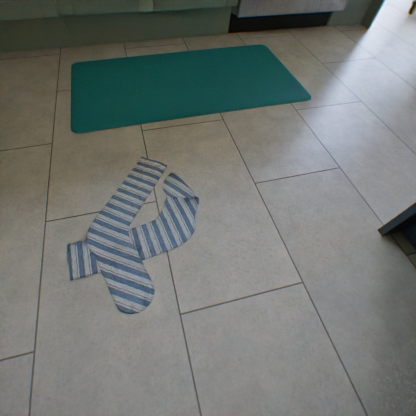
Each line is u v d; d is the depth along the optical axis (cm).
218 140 87.6
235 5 118.8
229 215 70.5
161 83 105.5
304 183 77.8
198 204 72.3
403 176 80.7
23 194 72.7
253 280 60.4
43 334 52.8
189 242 65.6
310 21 140.7
